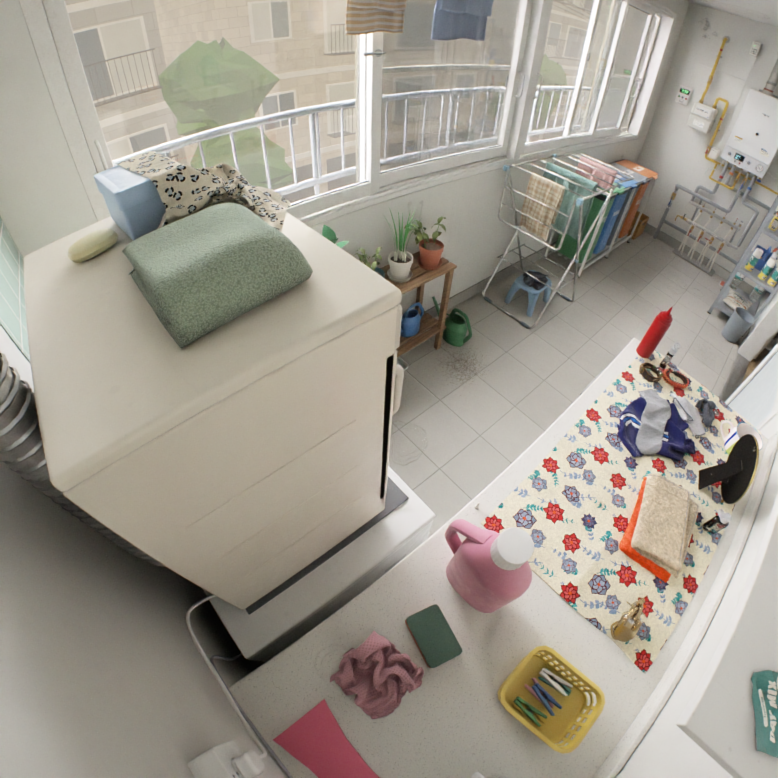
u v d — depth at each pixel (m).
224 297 0.368
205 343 0.375
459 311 2.339
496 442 2.035
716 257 3.262
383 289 0.434
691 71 2.539
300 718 0.575
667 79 2.743
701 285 3.160
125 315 0.402
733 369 2.443
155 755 0.289
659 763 0.418
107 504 0.324
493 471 1.925
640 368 1.151
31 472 0.353
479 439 2.046
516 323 2.646
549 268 3.120
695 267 3.372
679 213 3.364
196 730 0.403
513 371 2.360
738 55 2.166
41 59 0.637
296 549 0.704
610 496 0.885
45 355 0.360
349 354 0.442
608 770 0.482
